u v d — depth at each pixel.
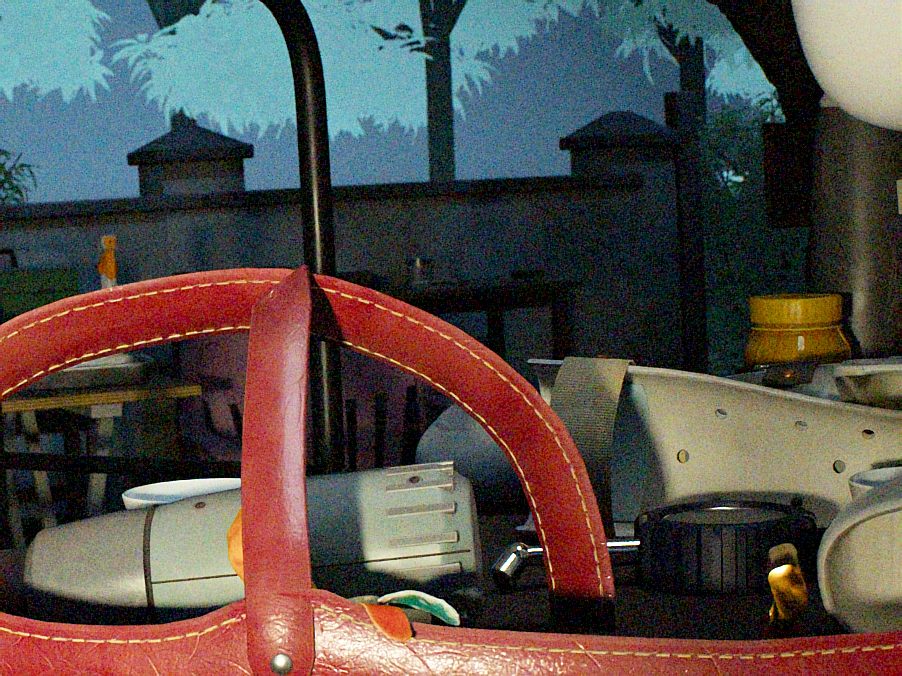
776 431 1.065
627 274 7.482
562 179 7.364
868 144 1.382
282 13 1.845
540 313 7.410
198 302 0.855
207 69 35.895
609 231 7.455
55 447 6.991
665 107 7.573
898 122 0.606
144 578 0.844
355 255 7.205
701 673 0.684
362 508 0.824
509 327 7.382
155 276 7.026
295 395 0.779
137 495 1.050
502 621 0.897
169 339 0.869
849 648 0.677
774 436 1.067
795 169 4.115
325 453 1.912
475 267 7.327
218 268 7.074
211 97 35.812
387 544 0.815
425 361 0.864
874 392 1.112
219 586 0.833
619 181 7.425
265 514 0.740
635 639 0.689
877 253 1.384
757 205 9.843
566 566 0.872
